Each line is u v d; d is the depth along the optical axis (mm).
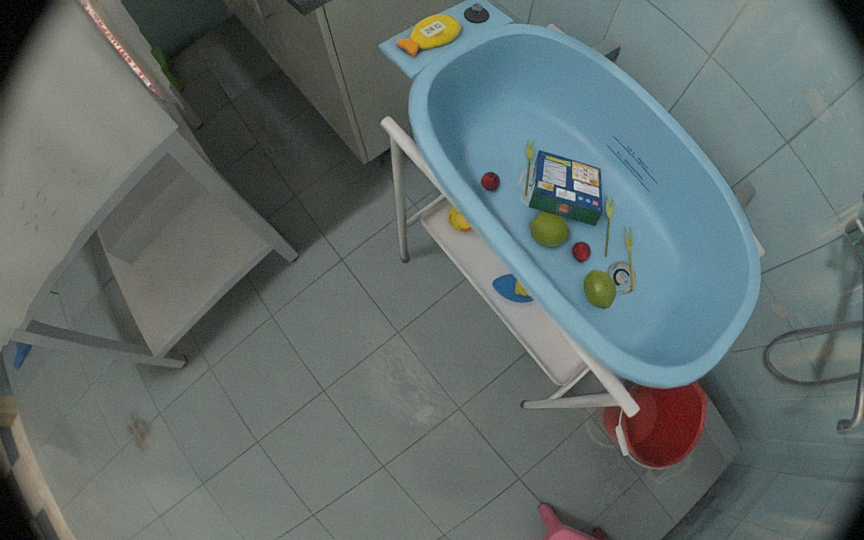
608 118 771
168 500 1213
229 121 1563
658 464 1031
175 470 1244
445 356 1355
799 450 913
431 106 695
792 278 694
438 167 628
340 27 807
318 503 1239
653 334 743
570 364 1041
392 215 1462
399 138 672
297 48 1056
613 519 1221
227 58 1652
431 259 1427
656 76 723
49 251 503
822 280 609
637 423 1295
